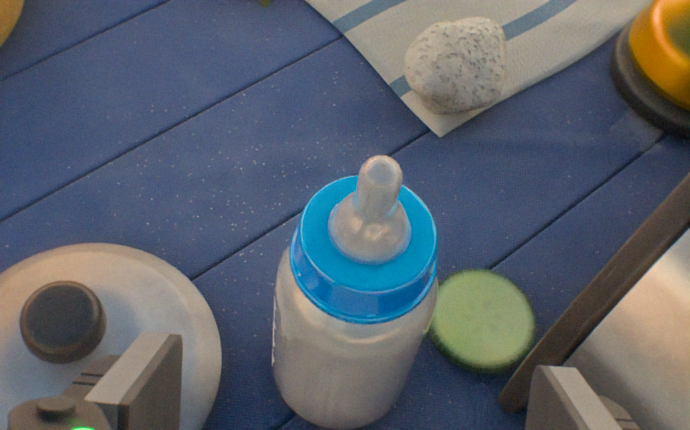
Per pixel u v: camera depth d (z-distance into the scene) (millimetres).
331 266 237
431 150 396
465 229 374
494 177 391
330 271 236
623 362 273
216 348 324
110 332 308
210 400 313
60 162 374
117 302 315
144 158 379
